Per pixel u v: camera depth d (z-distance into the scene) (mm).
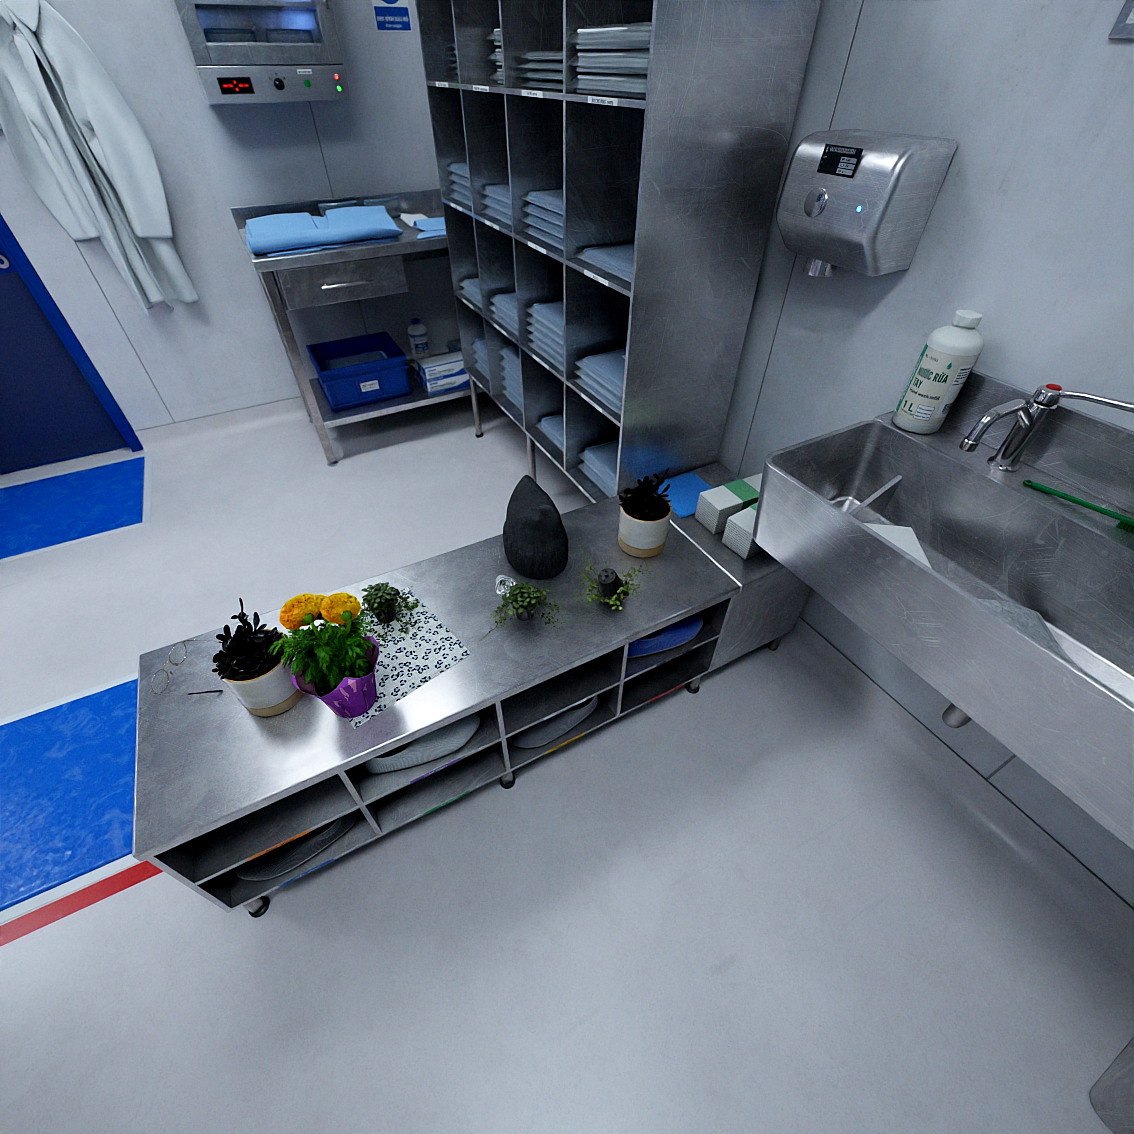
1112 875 1189
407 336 3021
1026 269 973
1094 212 873
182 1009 1132
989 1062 1070
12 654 1806
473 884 1302
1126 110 808
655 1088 1044
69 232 2148
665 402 1526
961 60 956
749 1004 1137
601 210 1442
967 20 931
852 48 1099
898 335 1207
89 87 1915
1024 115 908
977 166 985
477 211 1909
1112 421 939
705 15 986
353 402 2570
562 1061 1073
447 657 1208
